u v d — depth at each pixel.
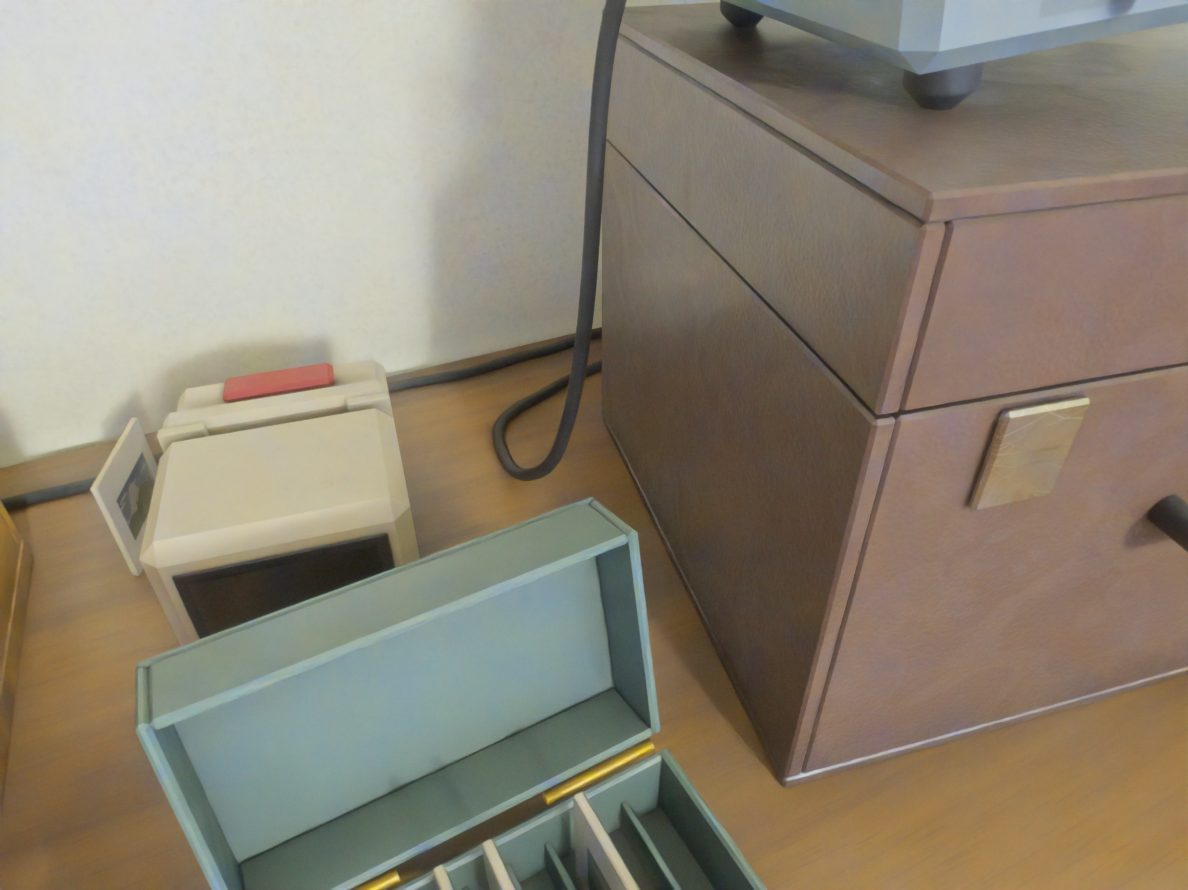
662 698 0.296
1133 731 0.282
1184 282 0.177
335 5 0.373
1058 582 0.236
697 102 0.243
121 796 0.266
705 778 0.270
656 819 0.256
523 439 0.425
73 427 0.427
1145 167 0.158
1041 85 0.213
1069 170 0.157
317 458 0.286
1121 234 0.164
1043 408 0.185
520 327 0.514
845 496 0.195
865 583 0.211
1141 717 0.287
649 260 0.313
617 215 0.346
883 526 0.199
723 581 0.290
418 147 0.425
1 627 0.301
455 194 0.448
